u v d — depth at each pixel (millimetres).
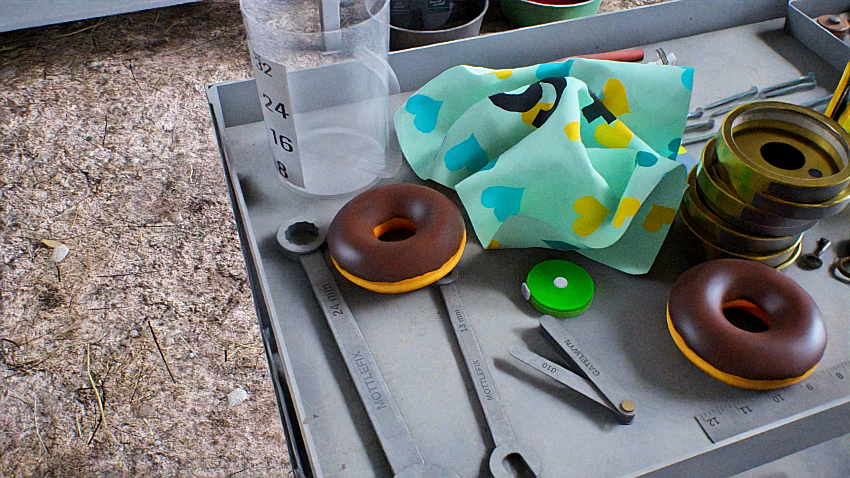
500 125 619
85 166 1937
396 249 541
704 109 738
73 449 1377
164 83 2202
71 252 1724
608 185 595
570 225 600
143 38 2377
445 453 477
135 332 1560
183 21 2447
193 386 1473
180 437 1395
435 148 687
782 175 509
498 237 581
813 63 798
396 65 730
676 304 525
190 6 2521
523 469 470
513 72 664
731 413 498
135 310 1606
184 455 1370
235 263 1703
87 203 1840
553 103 614
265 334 912
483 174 582
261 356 1524
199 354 1527
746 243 557
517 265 591
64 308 1608
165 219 1802
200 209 1827
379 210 586
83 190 1873
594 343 538
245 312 1604
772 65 794
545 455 477
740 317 556
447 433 487
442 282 568
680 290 531
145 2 2091
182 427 1410
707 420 494
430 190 589
